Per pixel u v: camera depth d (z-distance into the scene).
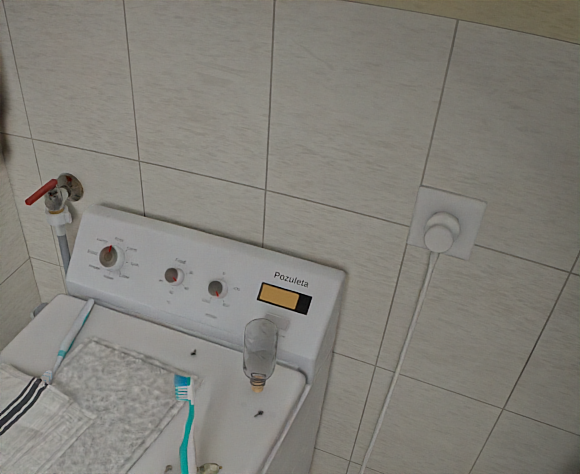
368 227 0.797
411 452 1.056
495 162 0.659
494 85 0.603
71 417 0.754
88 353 0.833
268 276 0.821
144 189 0.930
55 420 0.749
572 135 0.598
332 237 0.834
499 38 0.569
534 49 0.560
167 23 0.724
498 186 0.676
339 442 1.129
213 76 0.748
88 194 0.991
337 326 0.941
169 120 0.824
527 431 0.900
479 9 0.559
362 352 0.953
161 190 0.917
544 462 0.925
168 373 0.804
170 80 0.779
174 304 0.873
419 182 0.720
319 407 0.982
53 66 0.845
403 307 0.858
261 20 0.671
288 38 0.672
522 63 0.574
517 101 0.602
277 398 0.775
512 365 0.834
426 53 0.614
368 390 1.003
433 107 0.650
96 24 0.767
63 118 0.904
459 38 0.587
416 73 0.633
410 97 0.655
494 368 0.853
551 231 0.680
